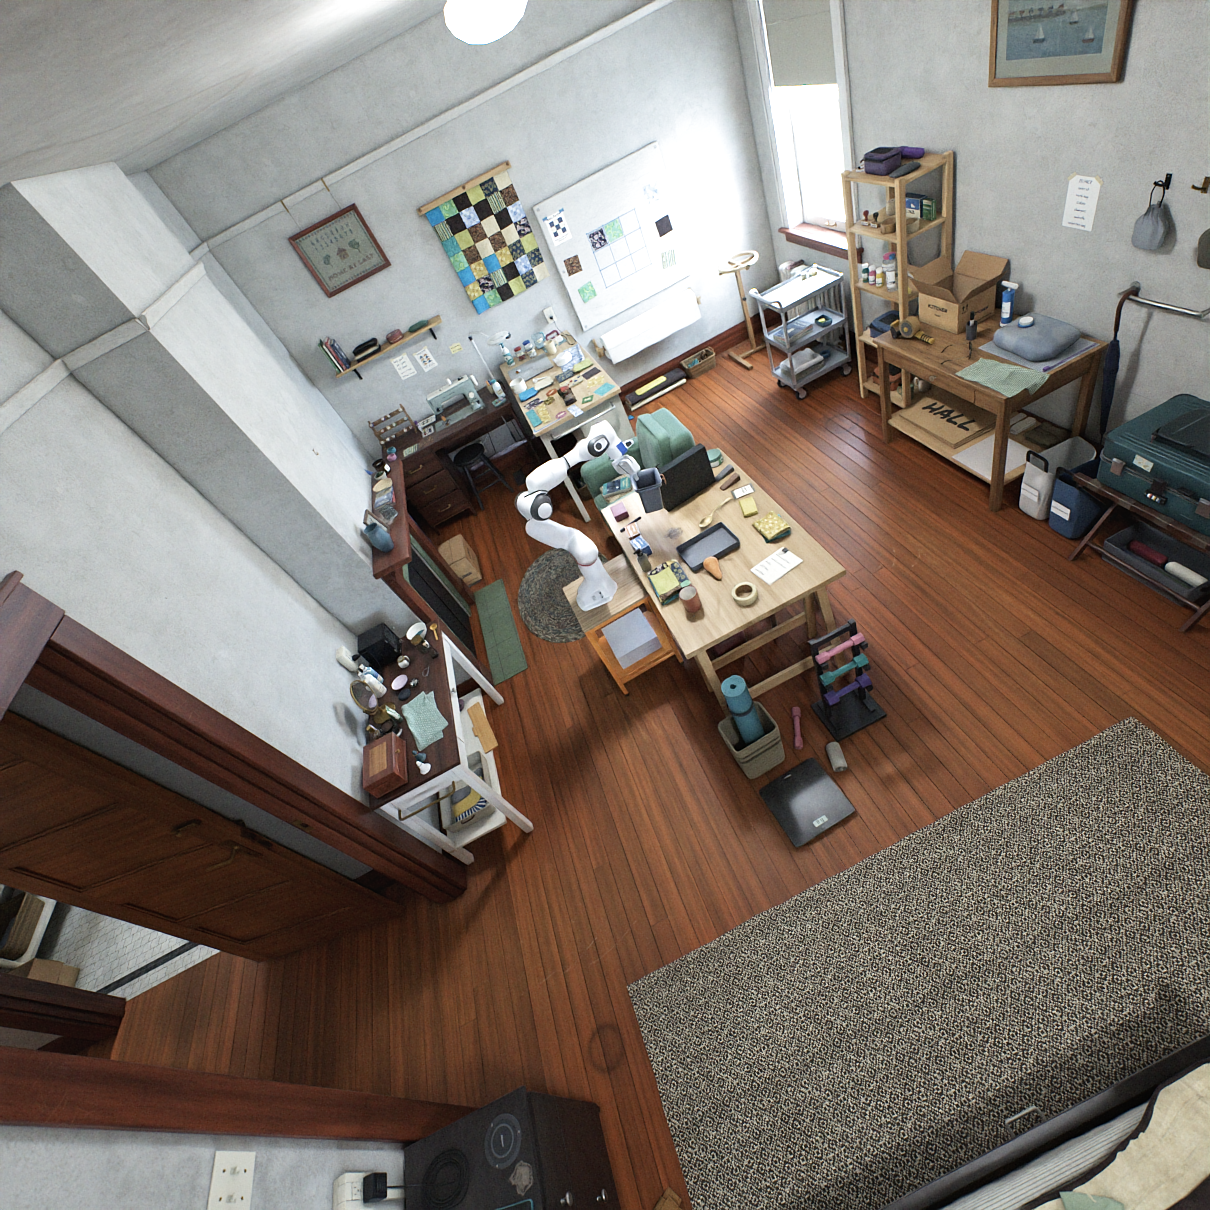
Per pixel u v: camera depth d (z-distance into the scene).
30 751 1.754
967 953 2.078
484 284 4.622
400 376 4.856
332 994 2.804
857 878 2.348
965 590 3.028
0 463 1.679
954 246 3.365
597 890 2.685
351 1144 1.641
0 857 2.083
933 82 2.979
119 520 1.998
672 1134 2.039
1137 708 2.398
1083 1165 1.310
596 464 3.947
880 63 3.216
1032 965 1.998
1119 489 2.475
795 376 4.554
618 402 4.074
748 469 4.304
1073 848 2.167
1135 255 2.507
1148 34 2.108
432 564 4.020
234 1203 1.295
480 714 3.395
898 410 4.145
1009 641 2.770
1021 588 2.925
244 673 2.203
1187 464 2.202
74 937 3.621
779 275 5.338
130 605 1.861
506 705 3.623
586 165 4.397
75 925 3.684
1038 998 1.940
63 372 2.083
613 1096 2.170
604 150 4.377
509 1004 2.500
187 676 1.935
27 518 1.672
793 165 4.490
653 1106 2.110
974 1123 1.808
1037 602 2.848
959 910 2.166
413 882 2.715
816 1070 2.016
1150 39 2.110
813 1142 1.905
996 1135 1.777
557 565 4.348
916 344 3.310
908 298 3.468
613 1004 2.364
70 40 0.951
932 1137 1.820
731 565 2.692
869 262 4.111
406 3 2.538
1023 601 2.876
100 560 1.839
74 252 1.952
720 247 5.051
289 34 1.852
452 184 4.210
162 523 2.193
